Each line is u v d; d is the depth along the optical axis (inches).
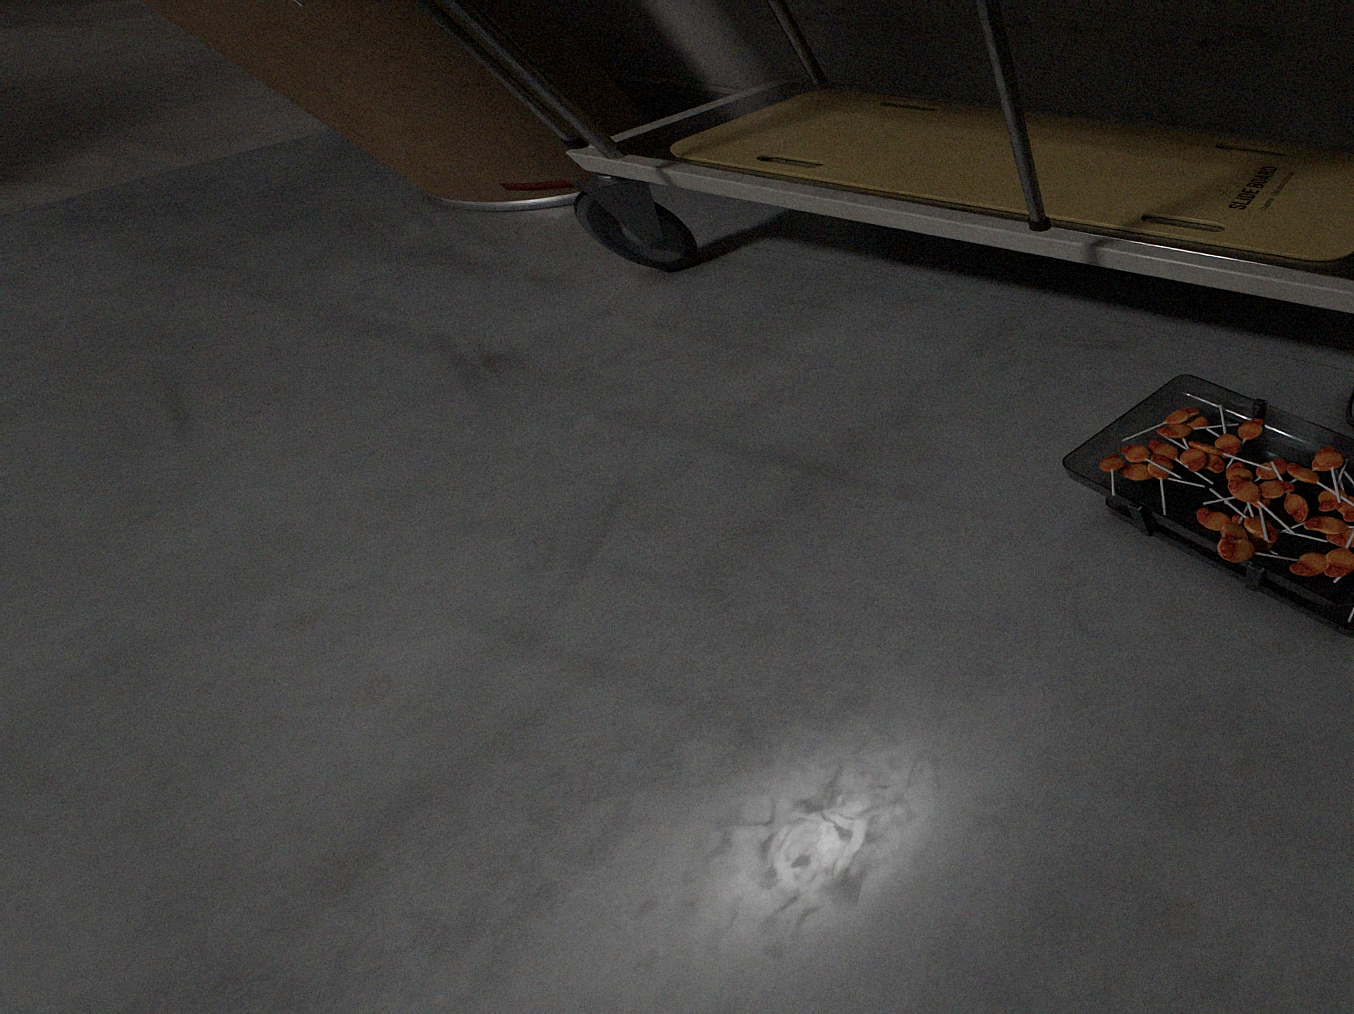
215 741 17.04
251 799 16.06
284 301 31.76
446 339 29.58
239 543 21.53
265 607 19.84
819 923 14.32
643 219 30.43
